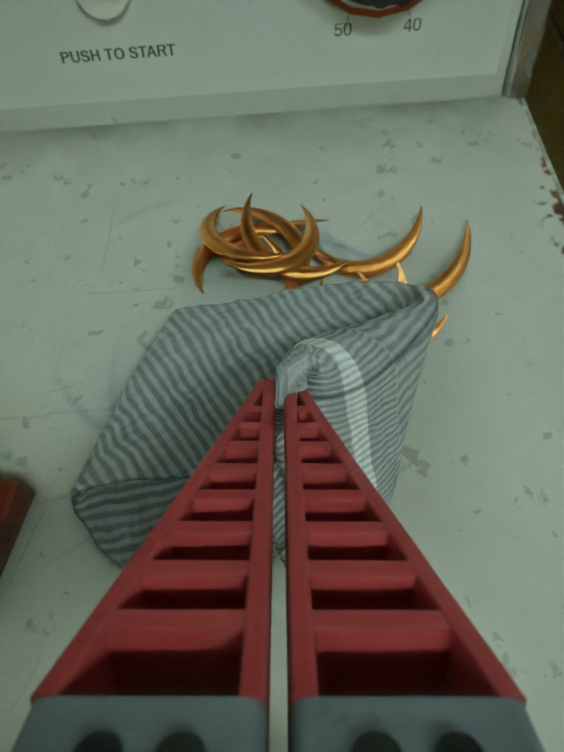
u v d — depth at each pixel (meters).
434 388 0.232
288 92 0.309
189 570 0.071
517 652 0.186
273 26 0.284
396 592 0.071
